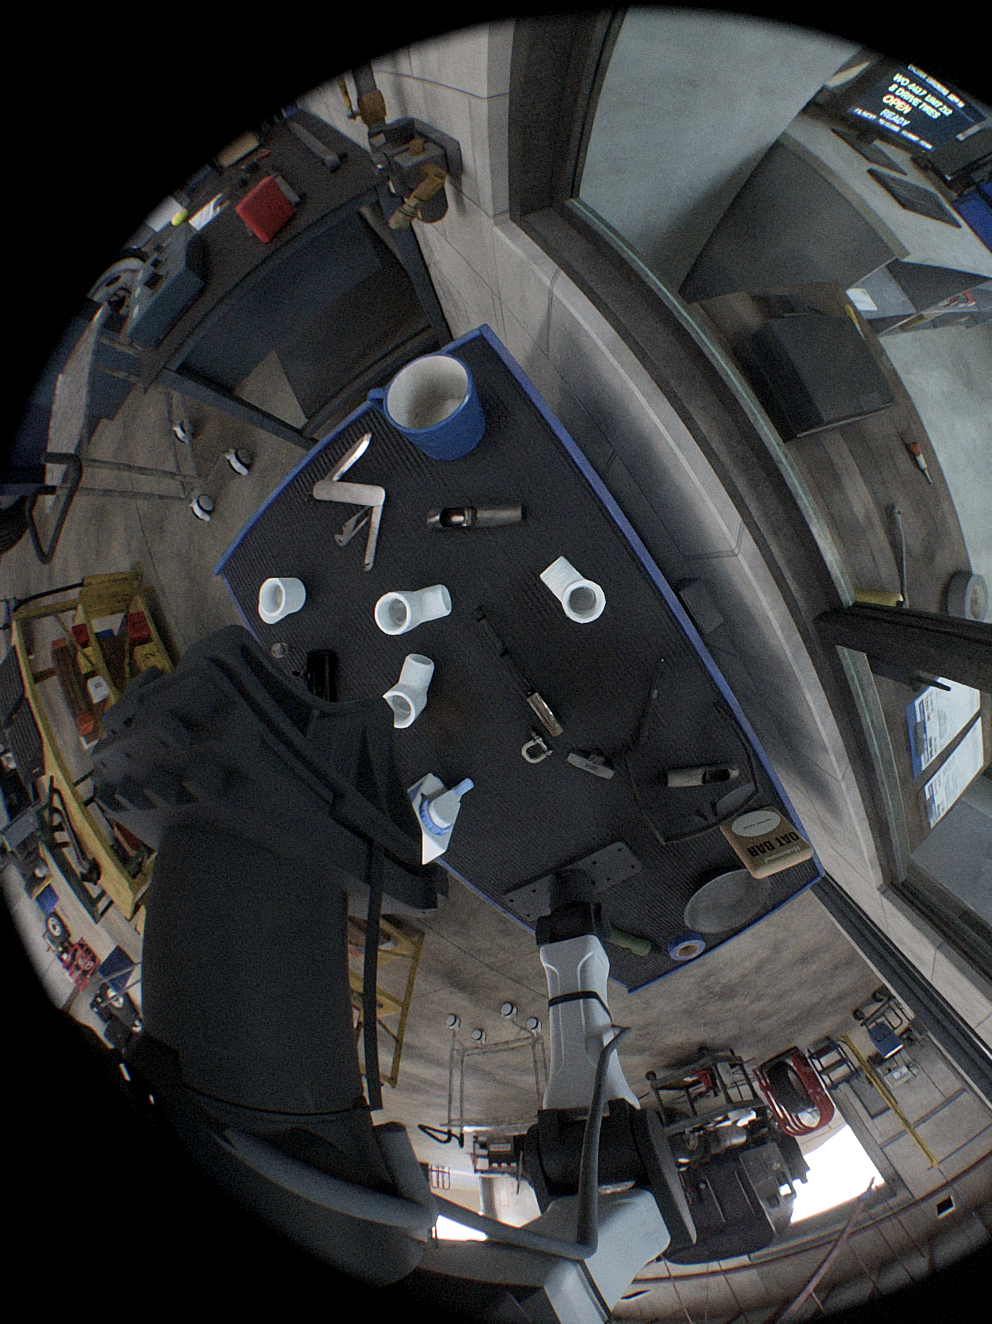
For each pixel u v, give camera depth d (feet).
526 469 1.165
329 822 0.202
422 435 0.820
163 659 2.733
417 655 1.209
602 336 1.052
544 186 0.584
